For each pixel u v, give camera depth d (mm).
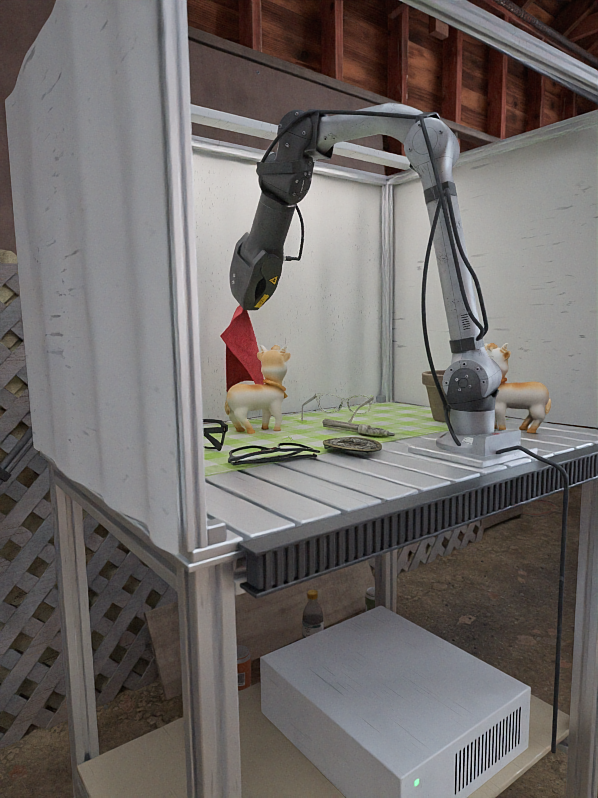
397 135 850
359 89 2253
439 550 2448
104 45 522
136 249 488
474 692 1005
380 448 850
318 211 1283
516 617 1945
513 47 711
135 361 540
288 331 1272
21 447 1368
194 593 510
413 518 624
